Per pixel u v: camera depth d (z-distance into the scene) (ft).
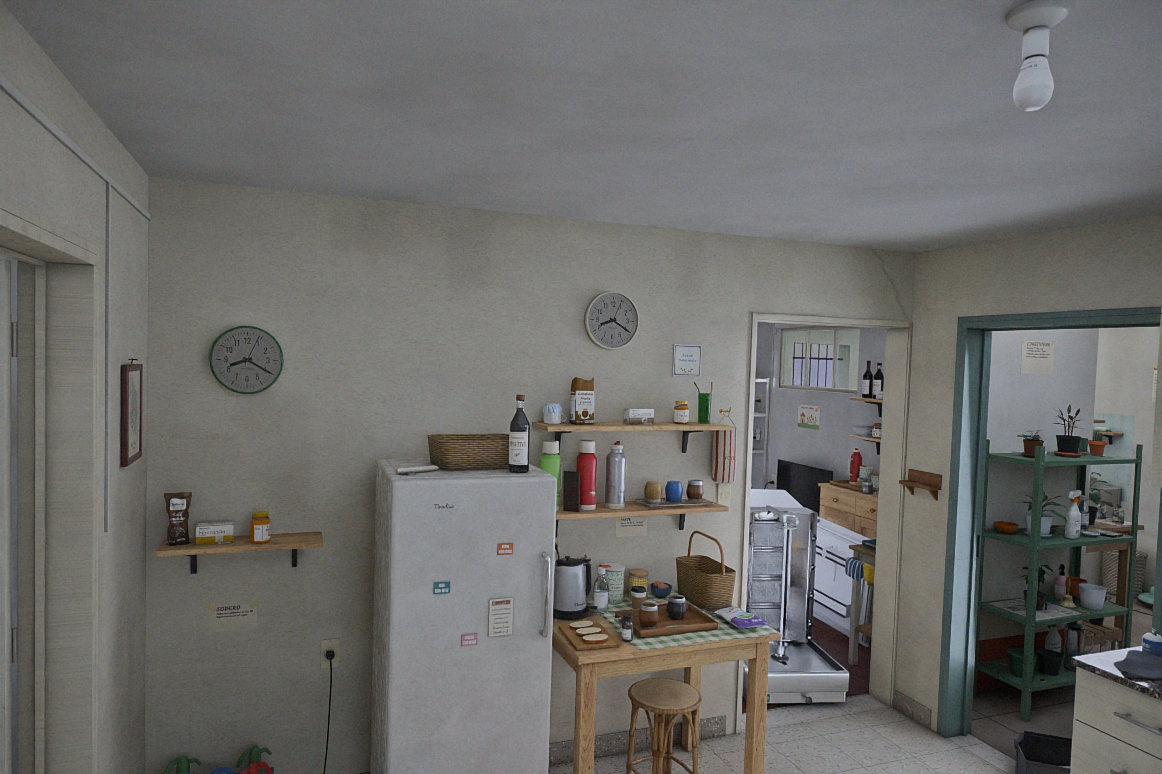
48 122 5.186
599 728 11.289
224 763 9.479
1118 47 4.599
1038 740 11.327
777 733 12.162
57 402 6.367
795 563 14.463
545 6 4.288
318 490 9.711
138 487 8.552
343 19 4.533
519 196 9.366
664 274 11.291
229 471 9.331
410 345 10.029
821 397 21.571
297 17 4.525
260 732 9.611
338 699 9.930
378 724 9.014
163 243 8.955
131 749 8.383
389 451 10.002
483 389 10.407
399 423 10.029
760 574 14.628
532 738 8.737
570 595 10.092
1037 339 14.067
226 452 9.308
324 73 5.423
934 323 12.523
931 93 5.457
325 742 9.899
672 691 10.272
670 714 9.727
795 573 14.466
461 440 9.658
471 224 10.234
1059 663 13.342
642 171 7.950
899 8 4.185
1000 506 13.948
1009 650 13.525
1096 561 20.965
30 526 6.344
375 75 5.432
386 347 9.921
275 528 9.552
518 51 4.930
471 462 8.967
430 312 10.100
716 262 11.592
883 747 11.815
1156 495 20.364
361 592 9.966
